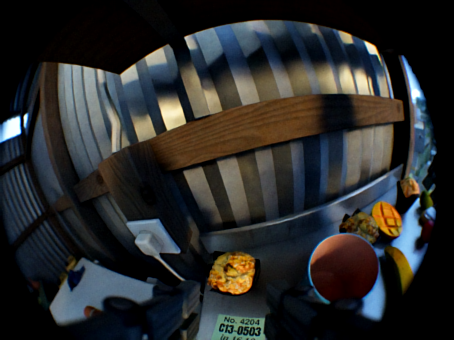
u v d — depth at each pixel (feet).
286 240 0.837
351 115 0.489
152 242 0.601
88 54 0.203
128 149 0.497
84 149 0.943
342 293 0.291
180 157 0.707
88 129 0.843
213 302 0.566
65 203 1.147
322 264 0.456
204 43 0.562
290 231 0.799
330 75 0.515
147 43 0.364
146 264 1.669
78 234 1.860
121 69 0.462
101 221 1.273
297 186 0.885
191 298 0.185
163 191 0.707
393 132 0.512
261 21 0.443
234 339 0.315
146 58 0.579
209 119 0.615
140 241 0.577
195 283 0.231
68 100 0.678
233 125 0.618
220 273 0.517
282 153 0.809
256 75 0.639
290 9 0.209
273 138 0.624
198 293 0.222
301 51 0.492
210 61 0.622
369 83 0.438
